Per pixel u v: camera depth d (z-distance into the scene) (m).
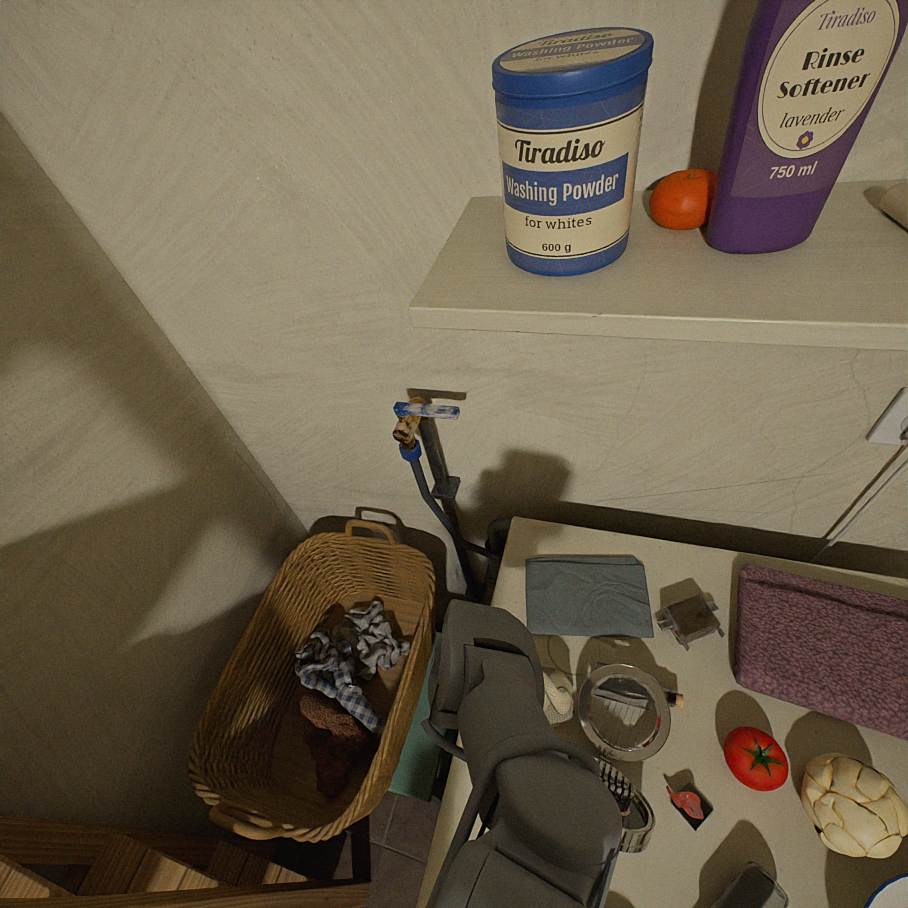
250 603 1.132
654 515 0.840
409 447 0.706
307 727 0.969
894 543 0.729
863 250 0.346
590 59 0.291
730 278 0.349
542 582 0.710
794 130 0.297
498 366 0.678
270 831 0.723
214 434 0.966
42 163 0.626
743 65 0.292
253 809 0.771
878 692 0.539
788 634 0.589
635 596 0.677
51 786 0.744
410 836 1.242
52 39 0.501
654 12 0.364
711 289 0.344
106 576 0.785
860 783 0.479
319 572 1.126
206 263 0.680
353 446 0.937
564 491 0.859
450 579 1.305
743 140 0.311
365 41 0.427
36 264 0.639
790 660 0.572
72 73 0.523
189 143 0.548
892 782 0.521
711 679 0.607
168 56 0.483
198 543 0.960
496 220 0.461
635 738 0.580
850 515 0.709
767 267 0.351
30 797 0.717
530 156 0.324
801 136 0.299
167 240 0.667
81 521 0.736
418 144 0.481
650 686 0.574
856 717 0.537
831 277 0.333
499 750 0.287
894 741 0.543
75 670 0.756
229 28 0.449
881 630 0.578
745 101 0.298
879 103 0.369
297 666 0.997
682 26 0.366
